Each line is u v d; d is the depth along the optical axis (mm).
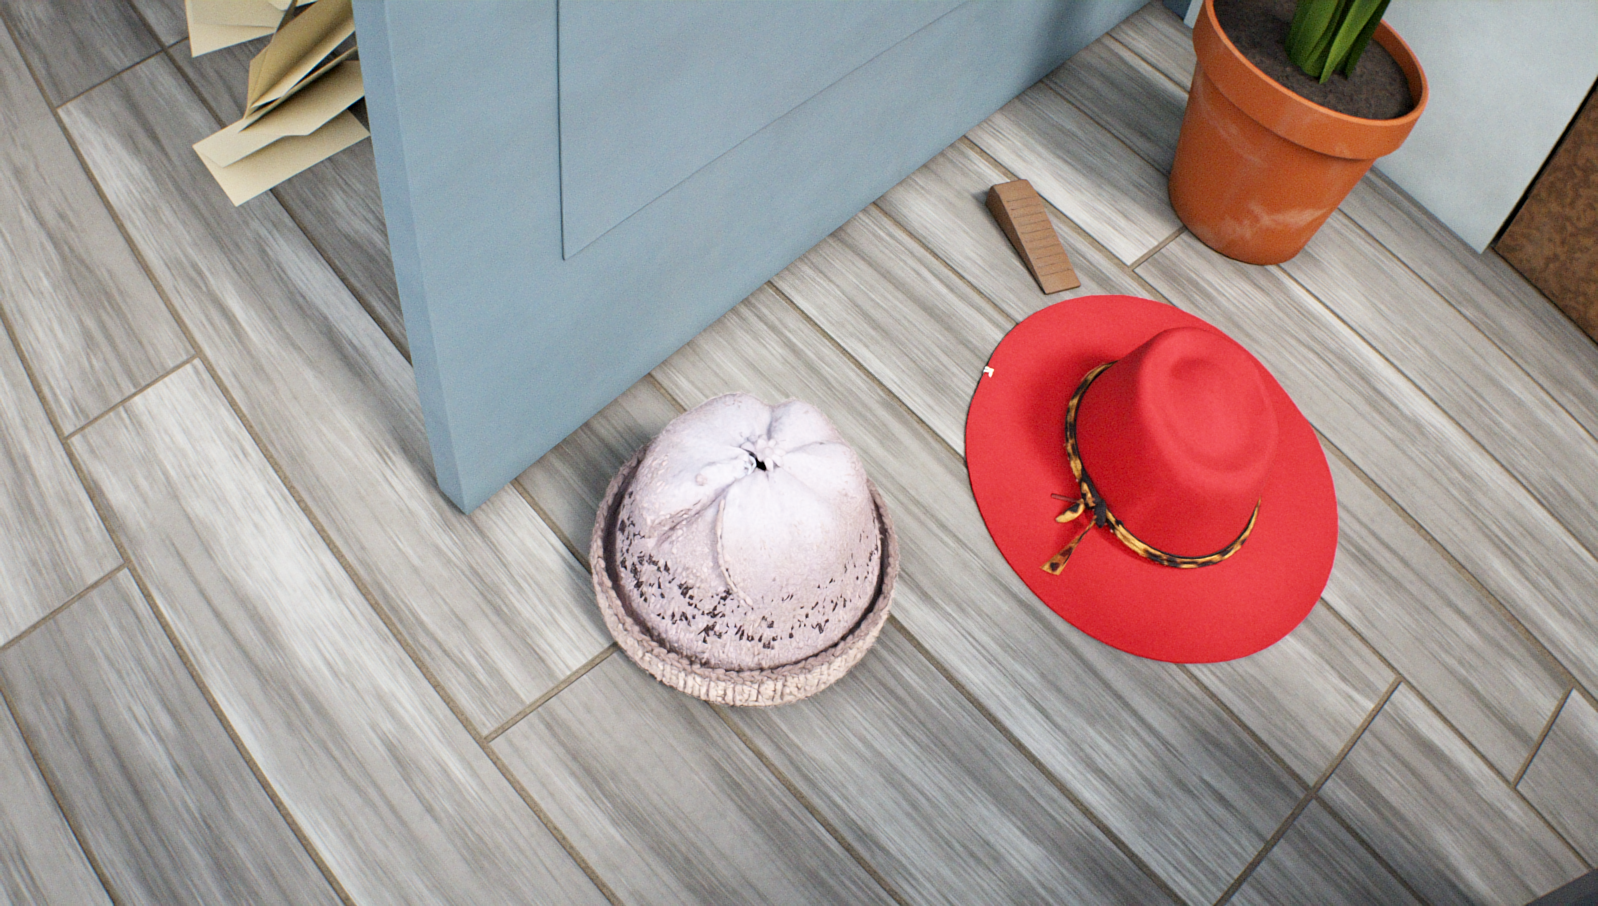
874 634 916
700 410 876
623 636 890
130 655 860
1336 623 1005
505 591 936
